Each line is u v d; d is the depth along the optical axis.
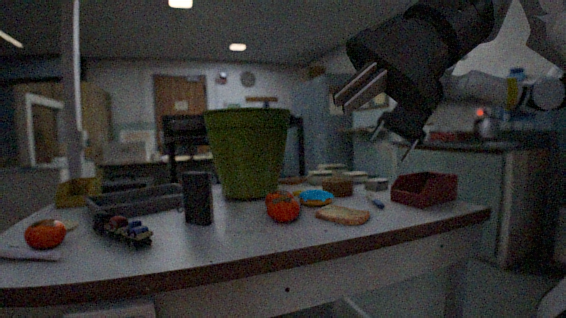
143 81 4.603
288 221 0.647
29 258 0.448
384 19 3.287
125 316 0.389
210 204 0.654
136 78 4.561
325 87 4.017
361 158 4.065
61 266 0.435
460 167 2.014
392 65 0.290
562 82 0.545
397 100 0.327
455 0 0.283
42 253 0.444
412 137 0.682
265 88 5.333
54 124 3.157
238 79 5.145
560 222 1.561
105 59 4.368
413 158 2.453
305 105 4.653
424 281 1.708
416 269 0.625
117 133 4.533
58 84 3.113
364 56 0.325
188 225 0.655
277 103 5.439
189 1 2.657
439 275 1.763
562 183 1.739
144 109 4.647
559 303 0.439
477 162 1.880
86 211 0.791
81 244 0.536
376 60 0.309
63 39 1.935
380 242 0.565
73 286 0.381
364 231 0.579
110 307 0.393
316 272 0.532
